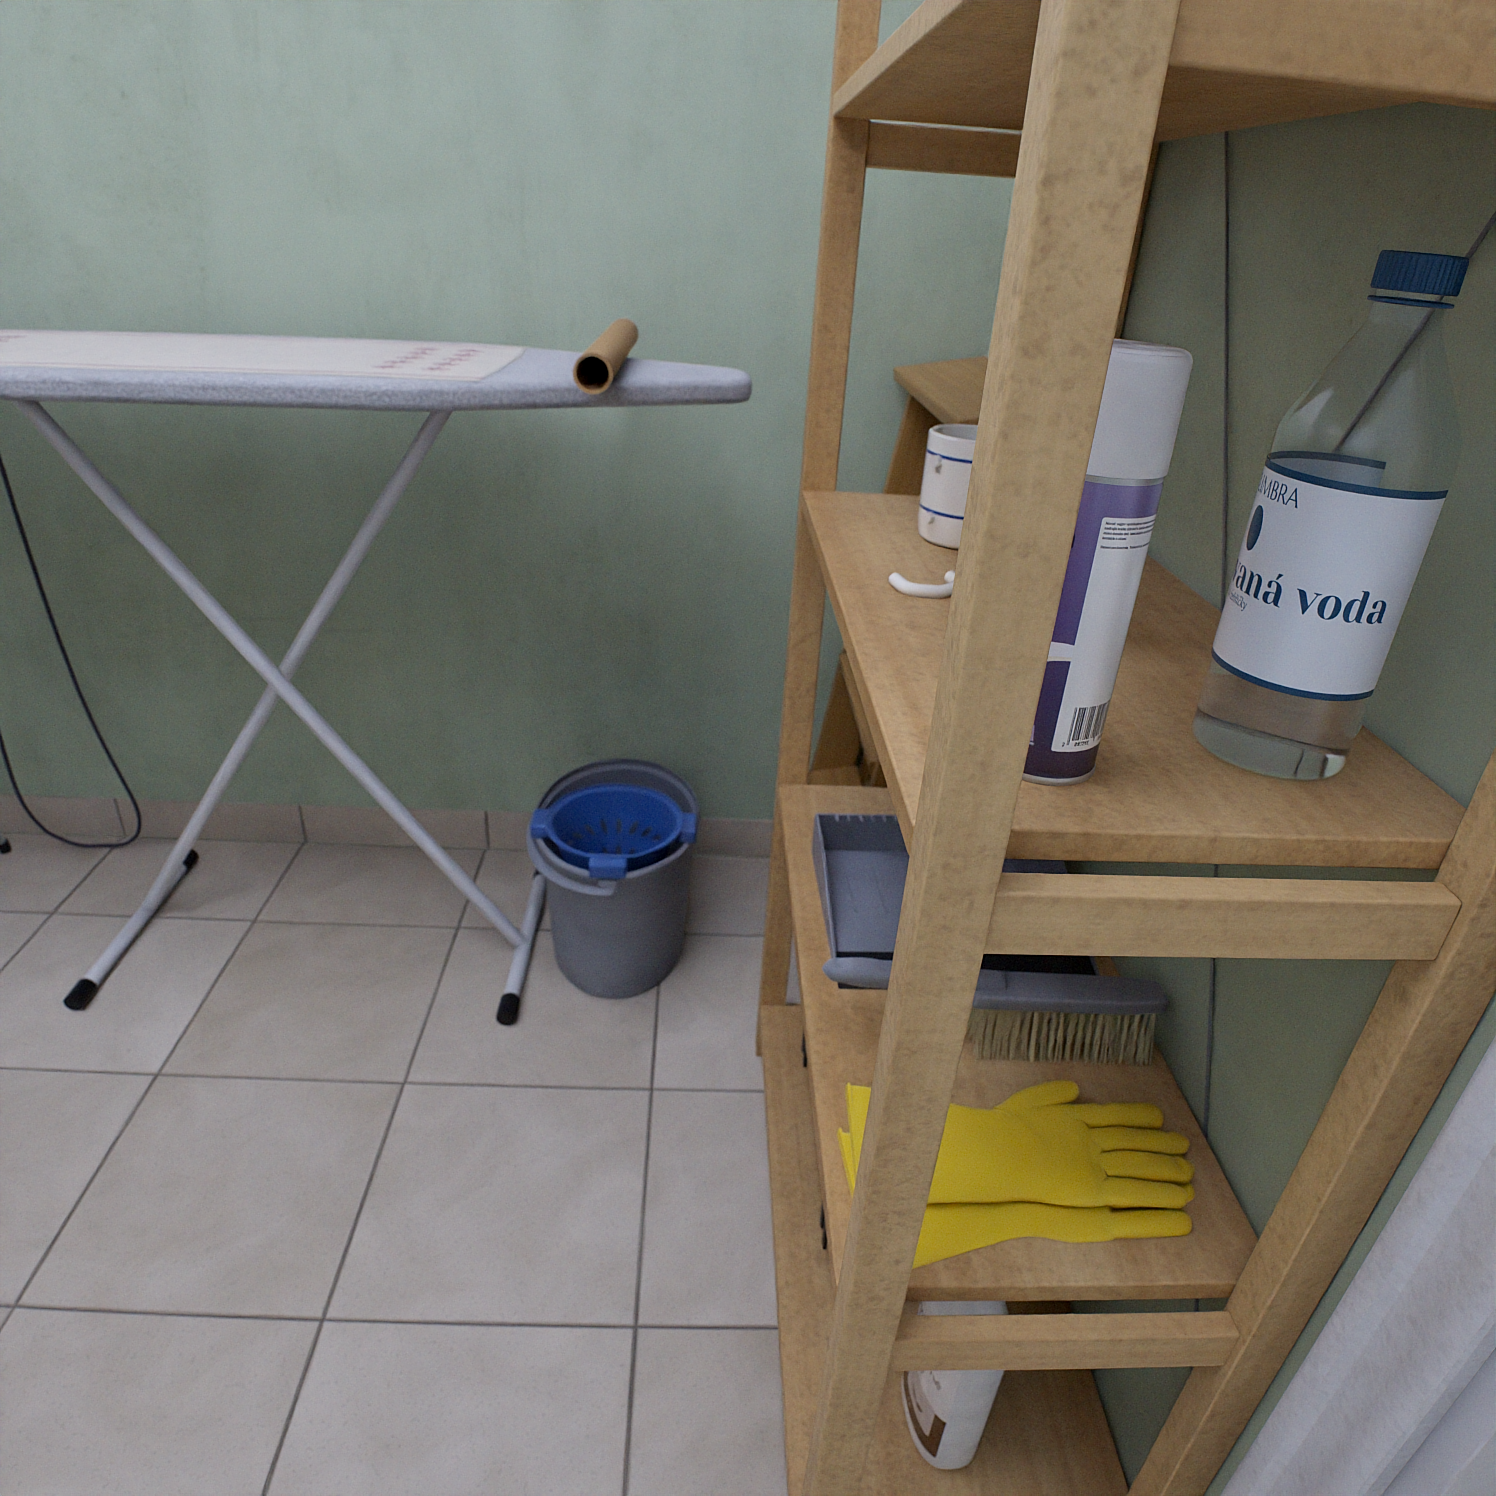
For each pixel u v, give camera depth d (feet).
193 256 4.380
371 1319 3.396
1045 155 0.991
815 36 4.049
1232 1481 2.136
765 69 4.103
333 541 5.033
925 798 1.423
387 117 4.147
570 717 5.550
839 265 3.008
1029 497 1.160
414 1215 3.764
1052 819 1.535
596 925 4.620
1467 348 1.670
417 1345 3.322
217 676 5.374
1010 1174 2.262
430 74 4.076
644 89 4.127
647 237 4.404
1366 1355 1.768
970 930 1.469
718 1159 4.076
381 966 4.994
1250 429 2.369
